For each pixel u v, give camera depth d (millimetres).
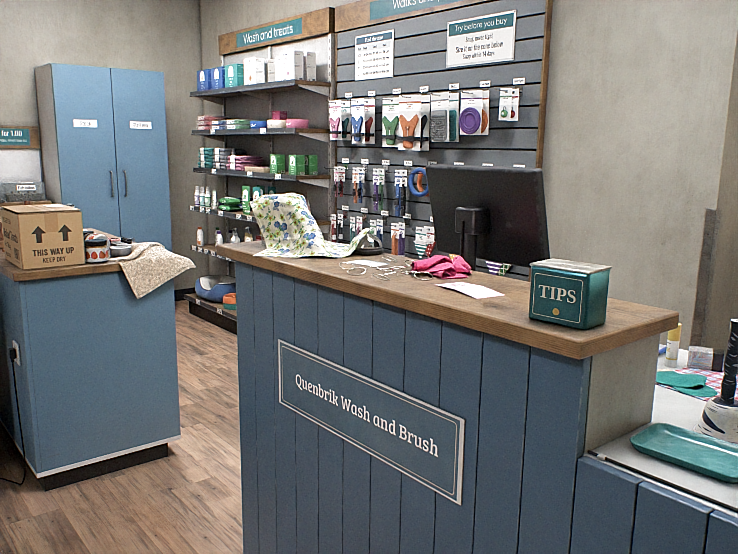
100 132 4843
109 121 4870
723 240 2625
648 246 2771
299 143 4613
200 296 5289
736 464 1005
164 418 2902
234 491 2682
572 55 2942
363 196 4167
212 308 5069
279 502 1795
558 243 3113
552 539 1084
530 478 1105
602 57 2833
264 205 1736
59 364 2586
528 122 3125
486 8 3239
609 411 1069
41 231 2495
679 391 1311
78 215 2569
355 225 4246
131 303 2726
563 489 1055
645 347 1109
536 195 1427
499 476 1159
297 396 1649
